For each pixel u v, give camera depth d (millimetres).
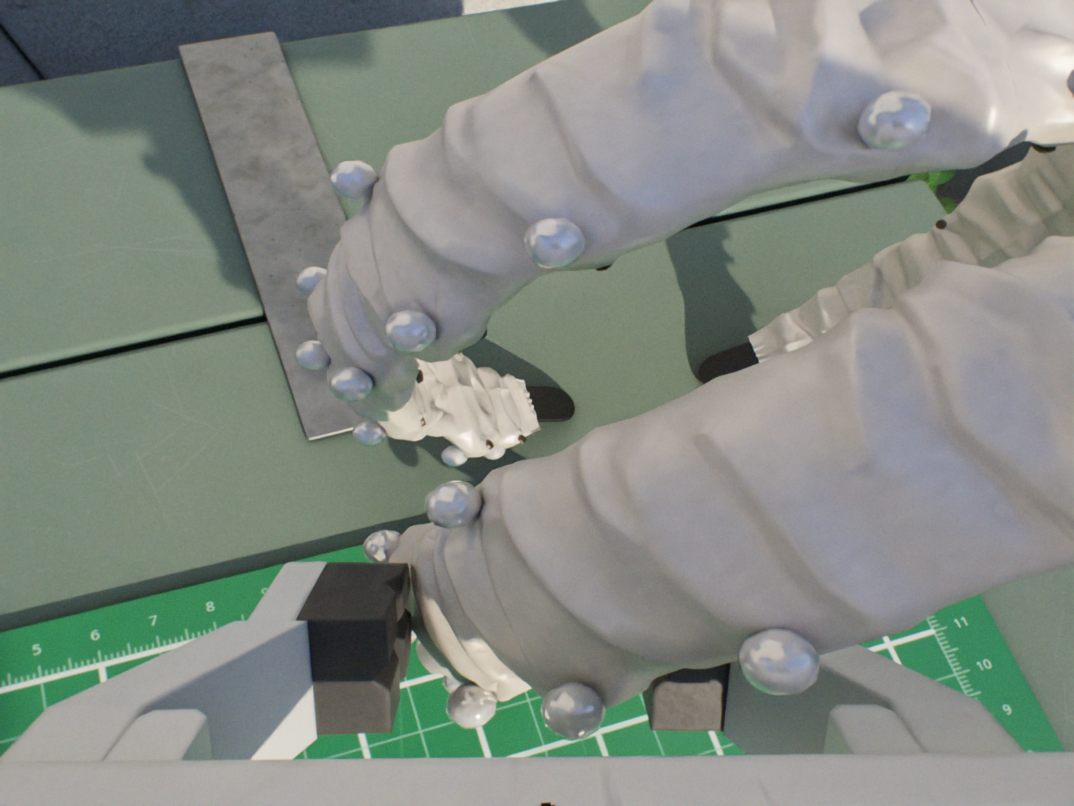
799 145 73
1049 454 59
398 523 206
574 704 75
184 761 55
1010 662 205
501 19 274
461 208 88
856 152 75
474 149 85
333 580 95
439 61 265
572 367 228
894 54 72
